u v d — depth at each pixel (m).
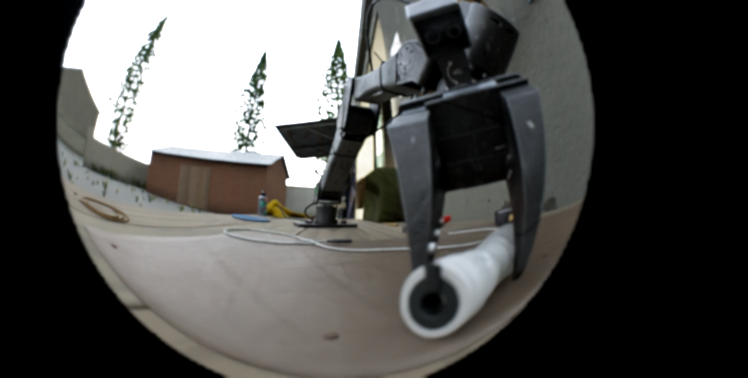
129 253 0.069
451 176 0.136
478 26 0.136
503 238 0.068
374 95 0.380
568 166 0.132
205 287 0.080
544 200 0.186
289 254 0.215
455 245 0.190
